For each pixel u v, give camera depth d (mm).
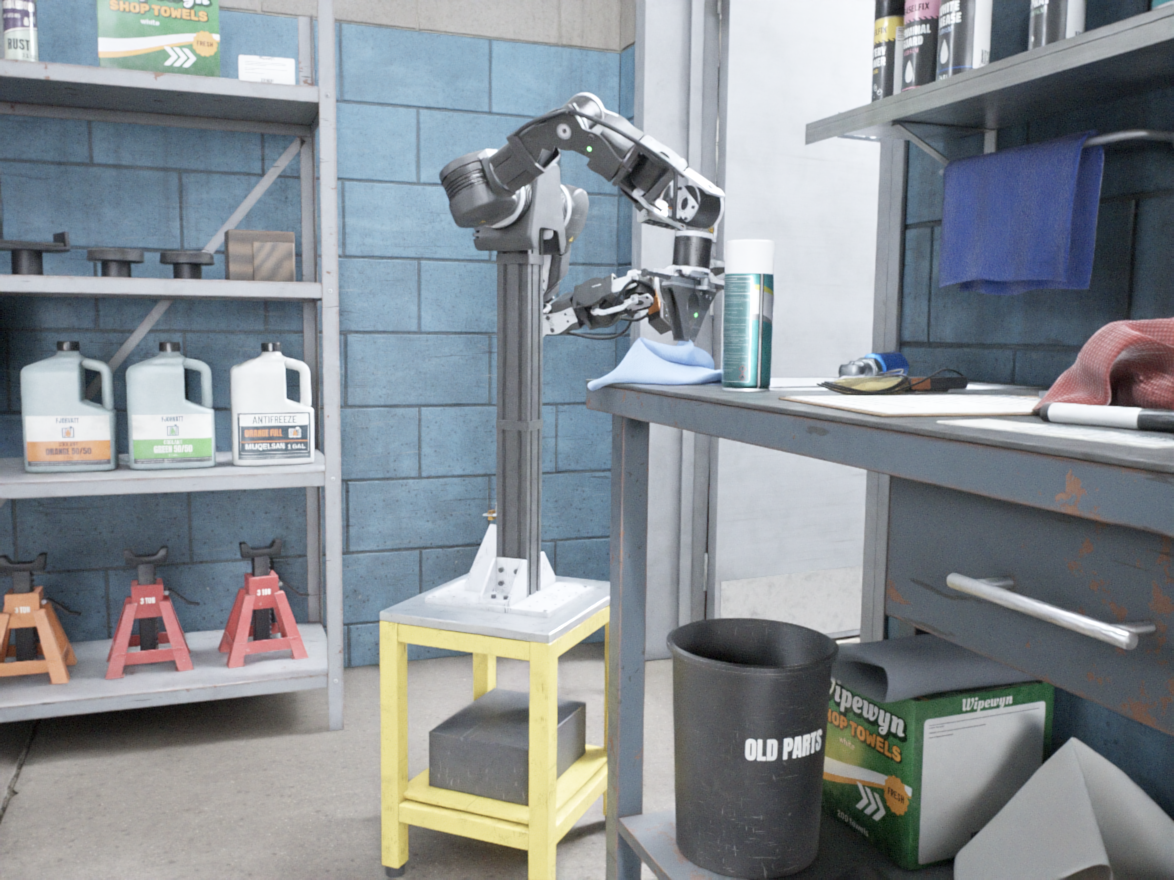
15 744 2390
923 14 1475
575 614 1782
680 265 1515
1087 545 745
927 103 1379
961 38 1369
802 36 2970
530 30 2938
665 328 2000
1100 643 736
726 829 1411
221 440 2768
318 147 2776
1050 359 1536
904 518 937
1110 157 1428
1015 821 1344
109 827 2003
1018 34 1580
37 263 2311
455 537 3015
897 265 1844
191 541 2773
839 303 3123
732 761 1395
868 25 3068
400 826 1820
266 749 2375
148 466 2395
